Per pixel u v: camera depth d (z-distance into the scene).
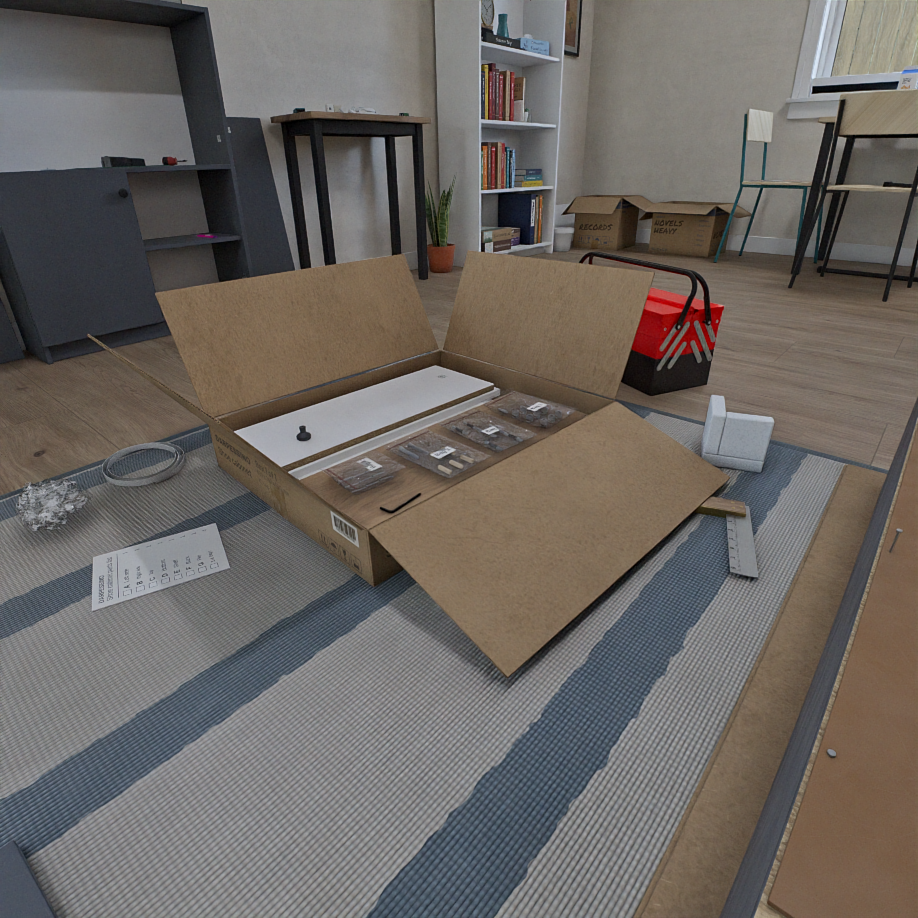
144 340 2.015
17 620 0.746
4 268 1.742
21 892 0.440
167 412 1.407
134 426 1.334
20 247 1.632
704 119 3.613
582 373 1.189
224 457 1.084
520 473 0.900
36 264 1.675
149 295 1.950
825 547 0.839
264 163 2.364
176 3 1.747
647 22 3.616
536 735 0.583
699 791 0.520
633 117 3.901
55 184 1.648
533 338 1.275
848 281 2.772
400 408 1.188
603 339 1.157
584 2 3.700
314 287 1.270
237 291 1.158
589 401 1.179
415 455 1.009
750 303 2.353
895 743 0.254
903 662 0.296
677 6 3.469
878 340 1.849
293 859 0.479
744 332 1.954
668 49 3.596
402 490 0.919
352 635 0.715
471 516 0.806
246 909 0.445
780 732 0.567
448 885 0.459
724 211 3.474
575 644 0.694
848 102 2.254
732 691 0.624
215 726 0.599
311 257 2.749
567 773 0.545
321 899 0.451
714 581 0.791
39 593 0.795
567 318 1.216
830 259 3.408
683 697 0.620
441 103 2.996
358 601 0.771
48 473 1.131
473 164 3.006
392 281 1.407
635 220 3.944
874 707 0.272
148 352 1.887
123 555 0.870
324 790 0.534
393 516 0.778
